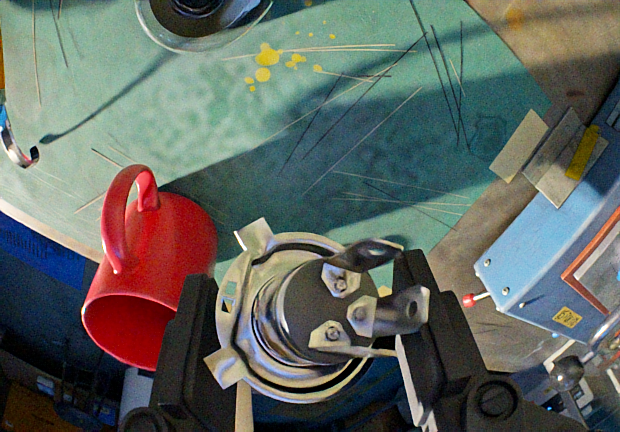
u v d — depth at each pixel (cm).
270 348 7.8
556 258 24.4
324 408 220.0
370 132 23.4
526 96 23.3
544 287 26.2
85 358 156.5
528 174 27.5
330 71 20.6
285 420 225.9
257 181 24.2
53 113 18.1
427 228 29.3
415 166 25.5
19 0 12.5
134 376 156.2
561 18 19.6
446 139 24.6
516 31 20.2
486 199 28.6
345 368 8.5
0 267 111.1
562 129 25.3
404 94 22.2
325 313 6.6
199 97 20.1
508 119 24.3
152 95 19.3
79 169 20.9
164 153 21.7
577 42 20.8
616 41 20.7
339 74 20.8
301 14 18.2
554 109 24.3
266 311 7.2
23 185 20.2
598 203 22.1
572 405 46.8
